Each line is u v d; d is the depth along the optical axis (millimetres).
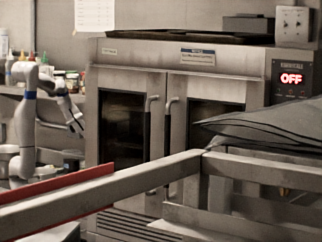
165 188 2452
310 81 2189
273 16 3338
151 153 2545
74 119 3226
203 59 2415
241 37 2473
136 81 2543
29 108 2903
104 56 2678
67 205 639
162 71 2470
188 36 2480
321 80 2251
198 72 2436
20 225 590
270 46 2326
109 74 2615
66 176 672
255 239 795
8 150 4049
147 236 2668
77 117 3227
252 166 789
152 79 2499
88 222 2841
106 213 2777
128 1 3843
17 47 4417
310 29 2197
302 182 754
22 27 4367
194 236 805
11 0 4398
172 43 2485
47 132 4349
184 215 850
